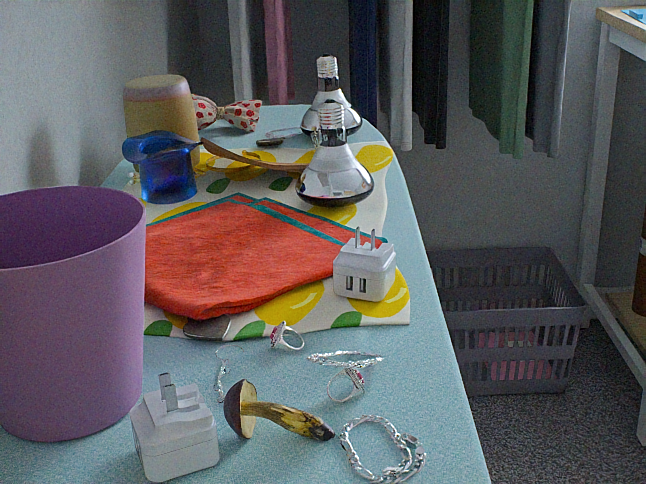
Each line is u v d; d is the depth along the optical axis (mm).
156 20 1506
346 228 759
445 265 2199
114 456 476
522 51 1540
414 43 1837
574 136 2123
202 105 1077
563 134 2120
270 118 1149
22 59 836
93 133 1078
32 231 538
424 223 2224
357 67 1599
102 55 1135
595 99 2027
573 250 2260
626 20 1777
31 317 437
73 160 990
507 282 2301
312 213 811
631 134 2121
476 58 1878
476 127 2112
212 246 722
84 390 474
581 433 1860
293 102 2083
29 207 533
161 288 640
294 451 474
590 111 2095
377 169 924
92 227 540
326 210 817
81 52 1038
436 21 1558
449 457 463
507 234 2239
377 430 489
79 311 447
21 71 832
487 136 2122
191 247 722
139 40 1363
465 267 2281
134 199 510
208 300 612
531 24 1519
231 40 1590
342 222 782
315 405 514
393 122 1636
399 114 1628
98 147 1099
